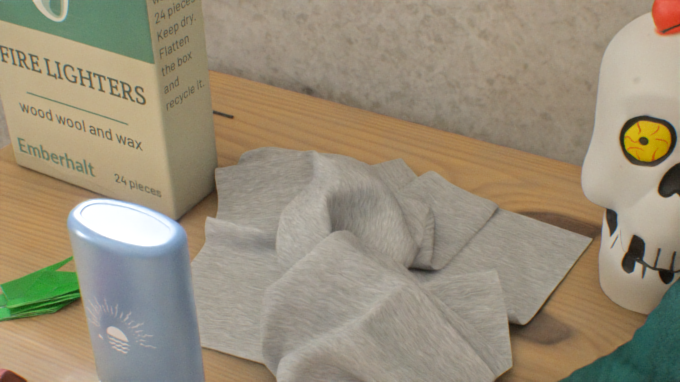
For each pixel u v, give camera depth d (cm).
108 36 54.9
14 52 59.8
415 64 69.7
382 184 55.2
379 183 55.1
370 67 71.7
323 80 74.4
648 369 45.3
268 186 60.6
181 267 39.0
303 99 72.2
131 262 38.4
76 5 55.0
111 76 56.4
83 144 60.7
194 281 55.2
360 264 49.7
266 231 56.1
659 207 47.9
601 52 62.4
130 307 39.8
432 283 52.4
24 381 43.2
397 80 71.1
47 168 63.8
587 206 60.7
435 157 65.5
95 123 59.2
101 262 39.1
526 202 61.1
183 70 56.4
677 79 45.5
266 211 59.8
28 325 52.9
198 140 59.5
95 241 38.8
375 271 49.5
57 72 58.7
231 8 75.4
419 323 48.5
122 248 38.3
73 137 60.9
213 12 76.5
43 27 57.3
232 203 61.0
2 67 61.1
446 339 47.9
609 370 45.1
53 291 54.3
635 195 48.6
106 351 42.3
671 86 45.5
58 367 50.3
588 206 60.7
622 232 50.8
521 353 50.4
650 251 49.2
